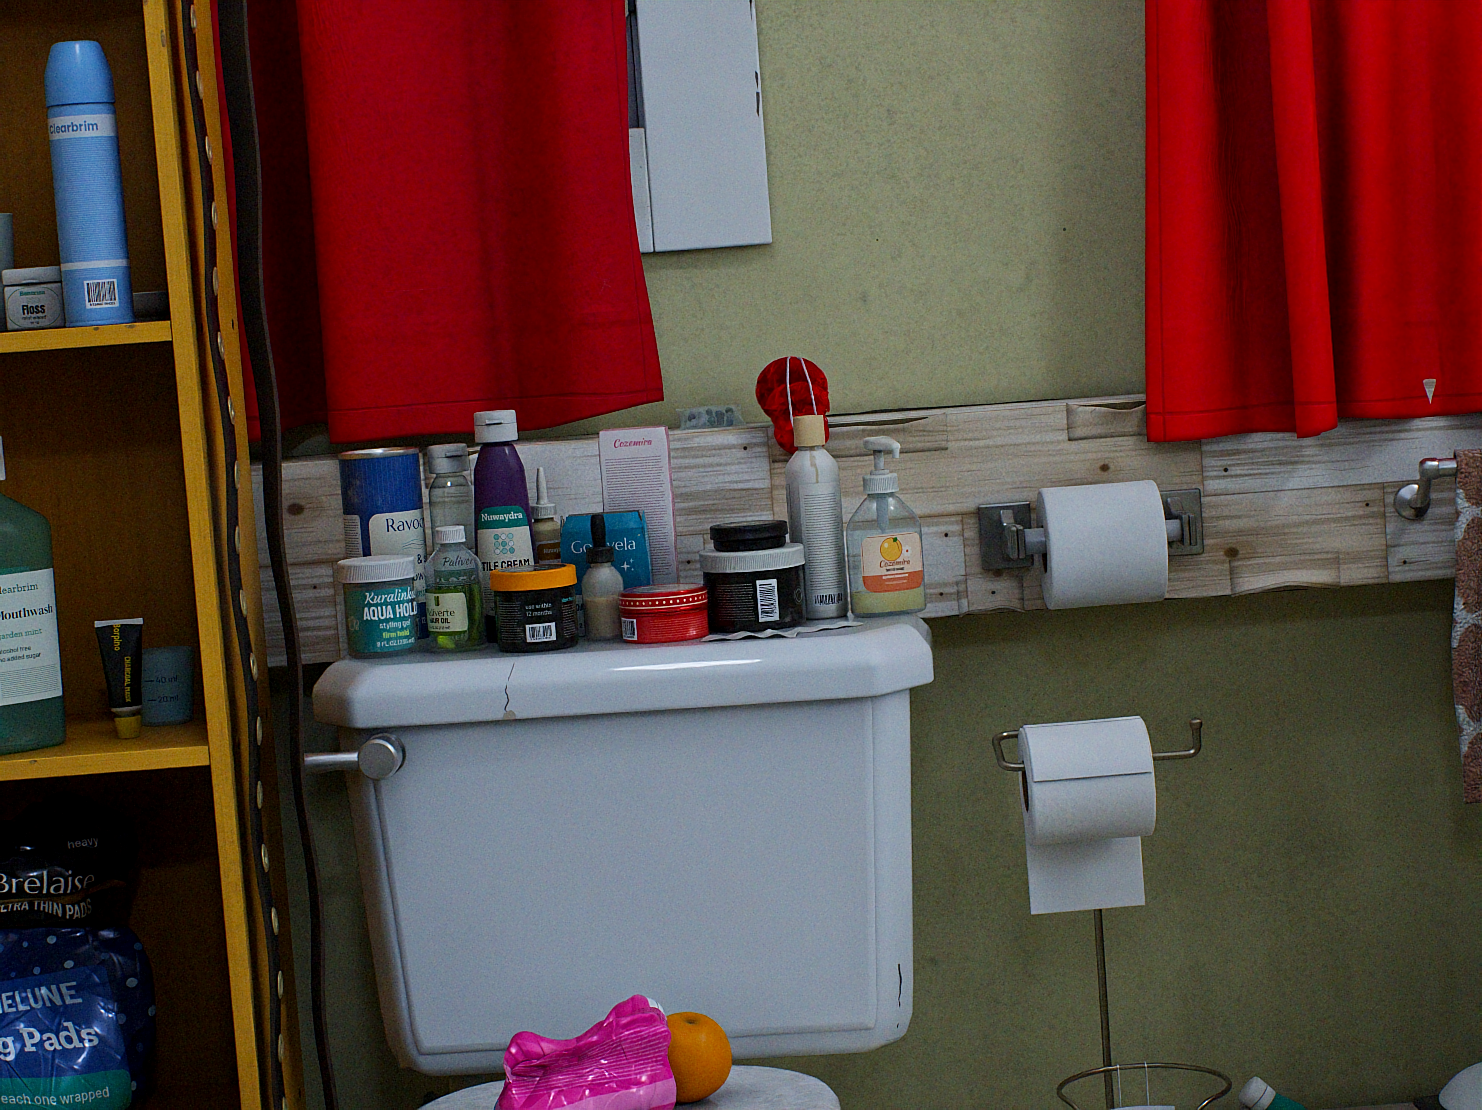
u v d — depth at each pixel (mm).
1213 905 3028
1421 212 2881
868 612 2735
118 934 2698
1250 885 3027
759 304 2968
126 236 2554
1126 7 2951
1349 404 2859
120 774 2833
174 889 2843
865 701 2620
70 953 2684
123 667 2631
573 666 2622
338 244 2822
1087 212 2967
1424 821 3025
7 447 2805
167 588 2819
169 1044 2856
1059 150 2961
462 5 2866
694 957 2661
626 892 2656
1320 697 3012
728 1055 2424
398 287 2835
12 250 2656
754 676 2605
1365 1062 3045
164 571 2818
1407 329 2879
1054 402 2930
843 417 2941
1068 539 2765
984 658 3002
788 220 2961
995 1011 3032
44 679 2610
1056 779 2599
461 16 2865
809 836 2639
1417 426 2891
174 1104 2791
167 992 2852
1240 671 3008
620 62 2869
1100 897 2708
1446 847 3028
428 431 2854
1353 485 2895
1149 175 2866
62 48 2524
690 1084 2405
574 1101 2317
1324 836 3024
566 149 2848
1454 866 3030
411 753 2649
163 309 2687
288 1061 2772
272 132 2876
